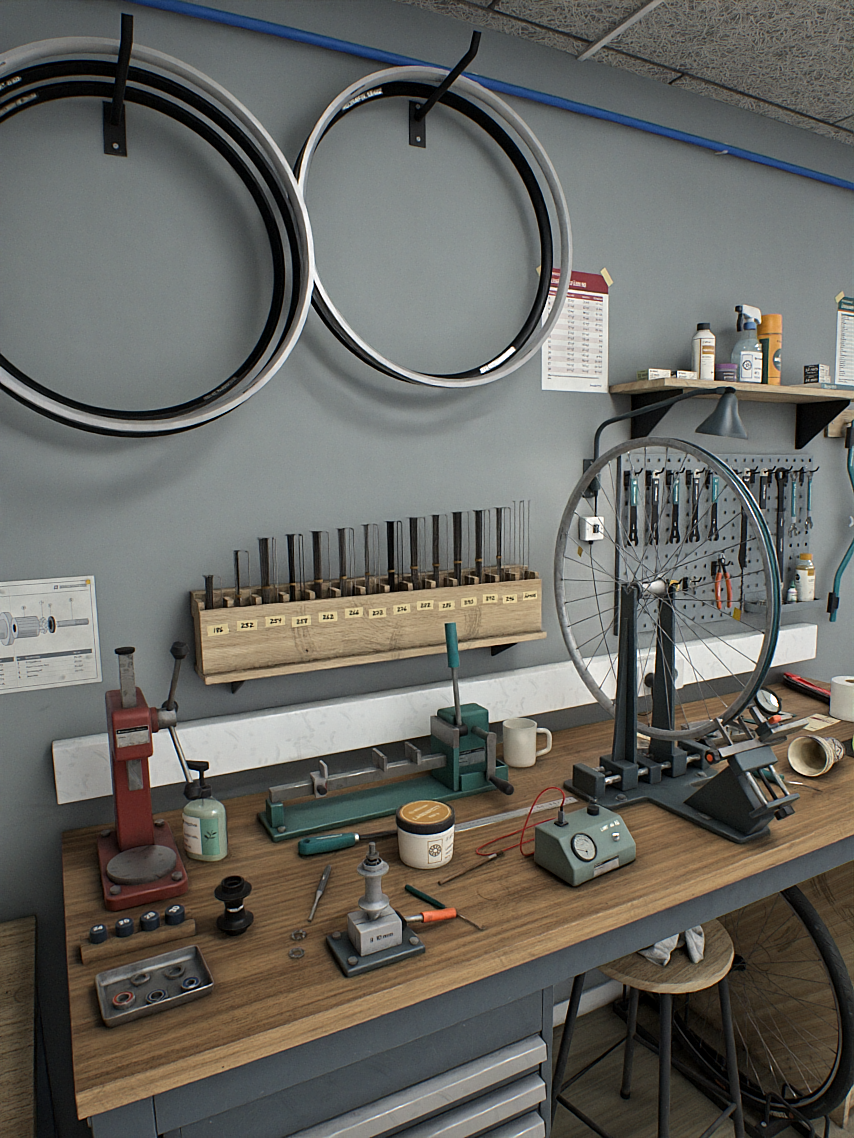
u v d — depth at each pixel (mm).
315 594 1554
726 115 2016
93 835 1403
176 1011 932
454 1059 1089
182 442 1461
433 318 1679
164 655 1491
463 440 1749
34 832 1413
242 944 1070
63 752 1372
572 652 1792
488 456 1785
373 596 1572
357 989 973
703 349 1902
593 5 1574
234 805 1532
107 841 1331
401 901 1178
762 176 2103
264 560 1488
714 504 2086
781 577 2216
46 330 1329
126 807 1284
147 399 1422
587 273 1858
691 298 2027
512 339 1780
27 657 1374
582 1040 2032
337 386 1594
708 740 1686
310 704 1622
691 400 2068
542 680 1867
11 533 1341
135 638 1461
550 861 1244
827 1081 1558
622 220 1891
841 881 1684
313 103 1501
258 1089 917
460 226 1684
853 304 2348
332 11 1495
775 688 2285
